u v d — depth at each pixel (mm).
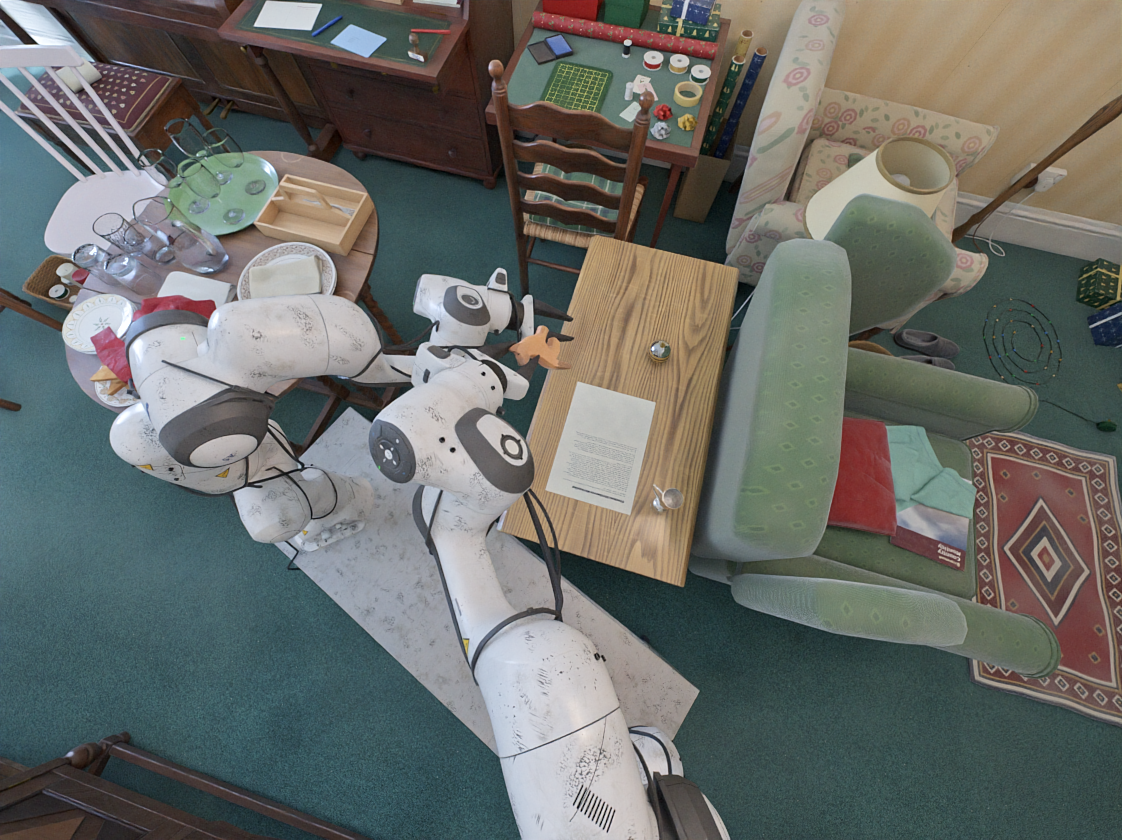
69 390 1848
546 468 1014
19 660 1506
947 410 1247
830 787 1395
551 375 1094
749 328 1028
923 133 1650
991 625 1011
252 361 493
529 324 874
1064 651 1525
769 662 1515
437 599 1040
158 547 1635
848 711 1466
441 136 1995
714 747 1430
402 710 1462
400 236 2131
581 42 1576
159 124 1796
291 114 1955
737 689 1487
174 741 1429
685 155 1397
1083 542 1650
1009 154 1805
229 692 1477
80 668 1499
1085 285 2010
